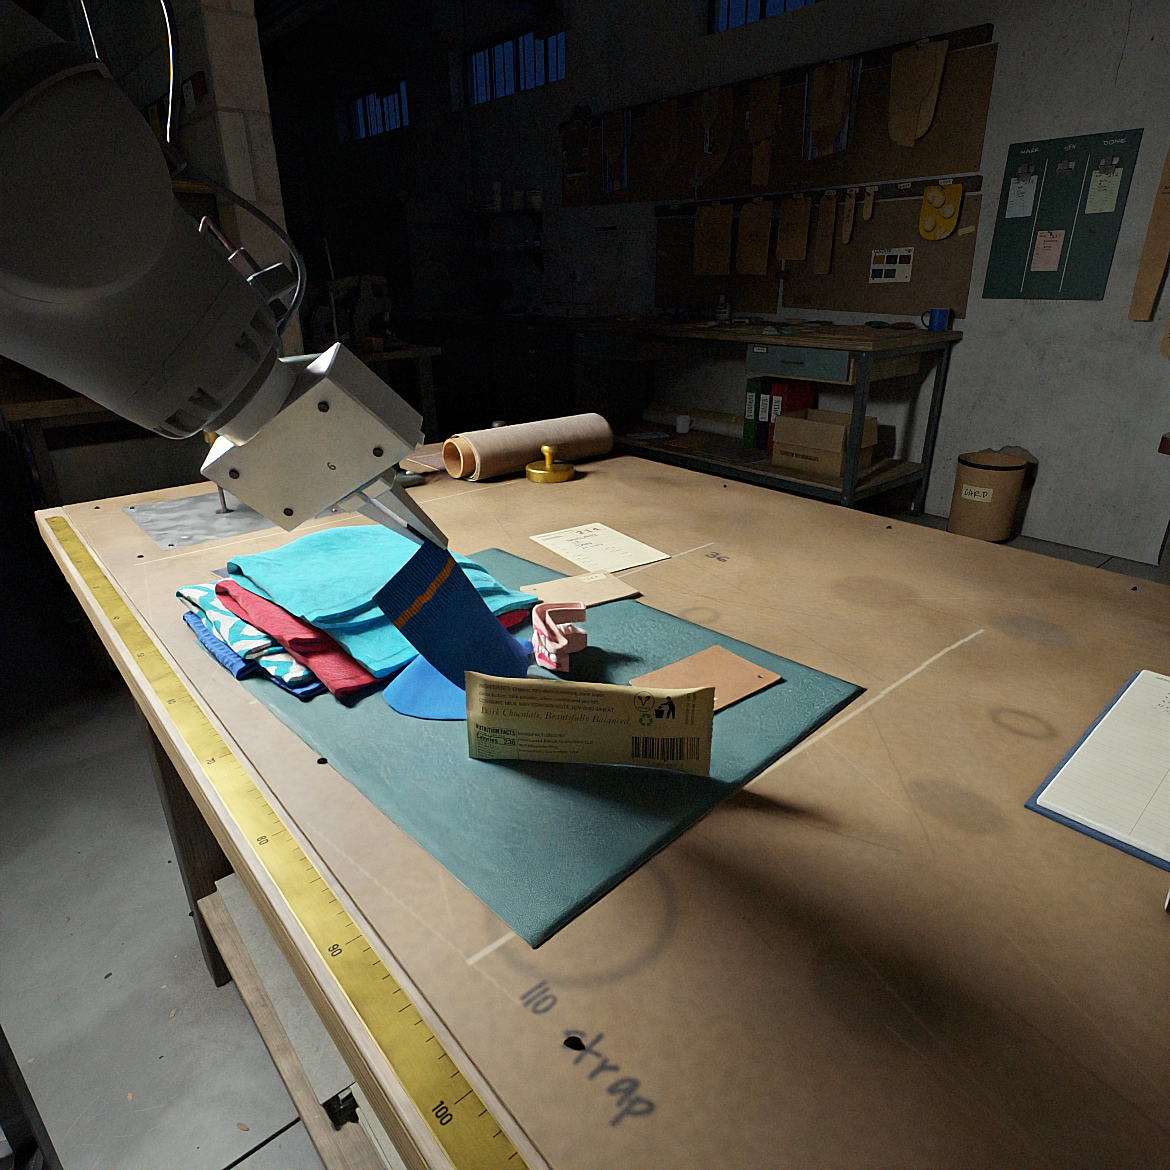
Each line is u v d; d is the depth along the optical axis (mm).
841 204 3732
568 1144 281
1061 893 390
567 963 355
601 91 4718
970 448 3562
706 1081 302
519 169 5486
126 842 1669
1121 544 3190
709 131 4117
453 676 544
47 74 287
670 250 4614
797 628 679
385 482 484
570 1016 329
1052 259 3096
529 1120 289
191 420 403
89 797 1815
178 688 594
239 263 473
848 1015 328
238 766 499
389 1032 323
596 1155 278
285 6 4474
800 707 556
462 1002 336
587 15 4650
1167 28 2679
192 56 2078
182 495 1114
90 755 1974
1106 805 441
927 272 3503
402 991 341
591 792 468
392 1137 311
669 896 392
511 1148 280
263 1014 1058
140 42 2377
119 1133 1103
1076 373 3157
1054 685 582
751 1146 280
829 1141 281
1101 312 3038
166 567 841
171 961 1378
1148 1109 290
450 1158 277
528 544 896
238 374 397
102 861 1616
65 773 1904
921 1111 291
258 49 2050
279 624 605
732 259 4292
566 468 1157
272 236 2203
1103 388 3098
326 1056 958
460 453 1144
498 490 1118
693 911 382
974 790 467
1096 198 2944
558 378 4756
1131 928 369
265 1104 1139
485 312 5458
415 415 465
